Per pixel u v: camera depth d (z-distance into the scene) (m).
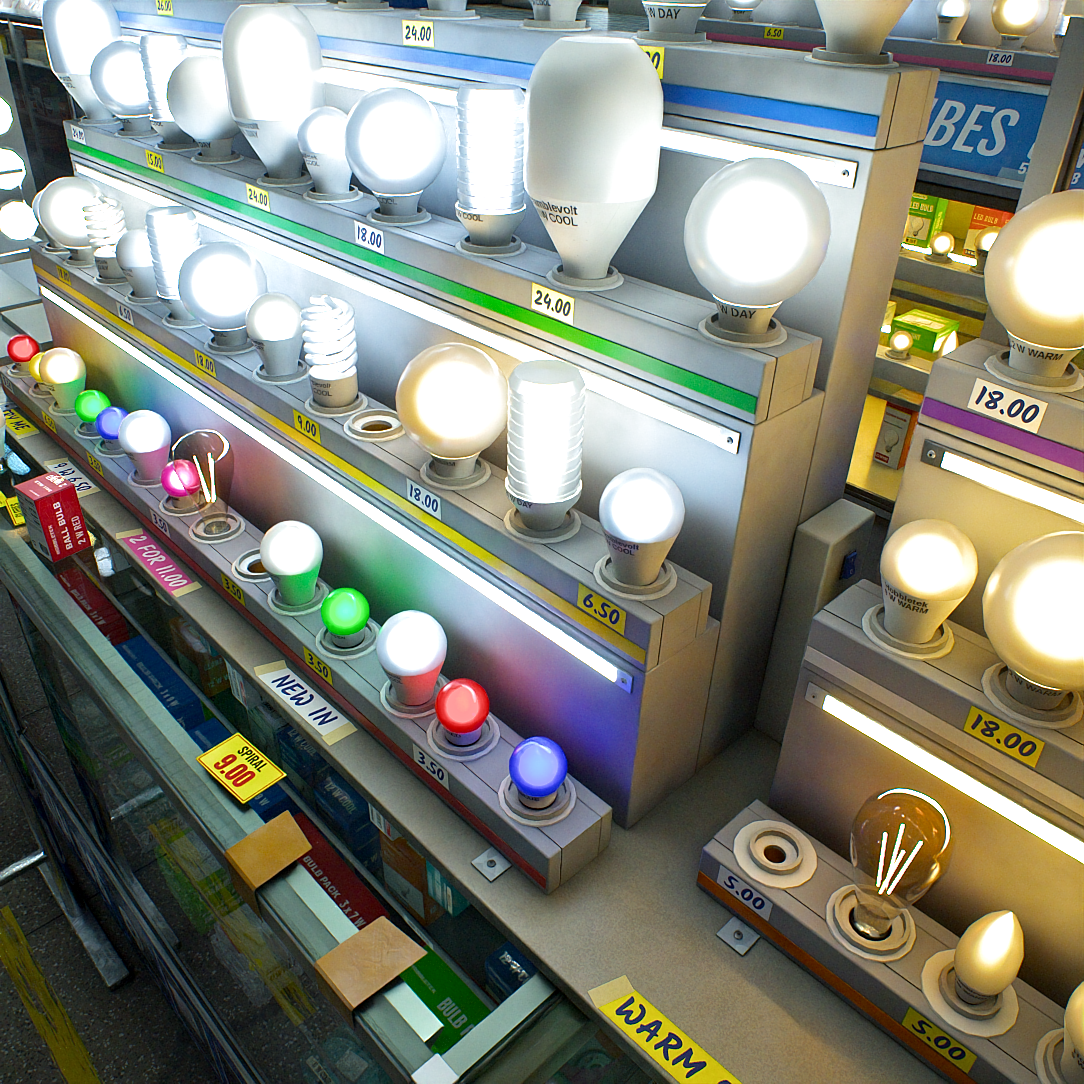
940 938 0.617
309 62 0.902
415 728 0.772
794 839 0.677
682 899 0.691
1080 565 0.502
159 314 1.103
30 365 1.284
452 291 0.792
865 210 0.596
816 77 0.583
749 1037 0.603
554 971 0.641
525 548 0.700
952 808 0.609
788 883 0.651
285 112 0.908
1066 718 0.553
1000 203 1.514
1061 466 0.563
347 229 0.874
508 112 0.707
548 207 0.661
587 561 0.686
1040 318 0.533
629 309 0.665
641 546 0.625
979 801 0.589
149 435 1.061
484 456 0.849
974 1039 0.558
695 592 0.657
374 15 0.868
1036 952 0.600
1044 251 0.517
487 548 0.737
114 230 1.162
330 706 0.855
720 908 0.685
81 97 1.244
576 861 0.701
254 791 0.789
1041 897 0.582
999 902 0.608
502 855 0.721
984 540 0.618
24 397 1.315
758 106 0.619
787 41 1.875
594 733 0.724
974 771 0.585
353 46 0.906
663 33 0.664
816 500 0.734
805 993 0.629
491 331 0.772
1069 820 0.548
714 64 0.632
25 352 1.342
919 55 1.701
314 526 0.961
